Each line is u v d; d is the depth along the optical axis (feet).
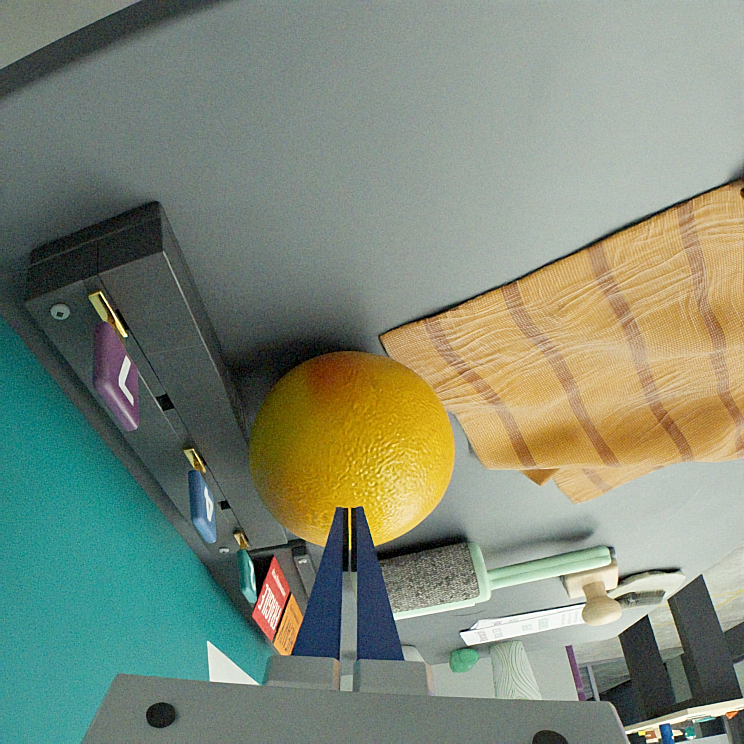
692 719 8.893
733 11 0.382
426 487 0.795
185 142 0.619
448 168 0.624
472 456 1.221
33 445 0.886
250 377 1.004
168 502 1.434
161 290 0.695
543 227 0.683
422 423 0.772
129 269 0.665
